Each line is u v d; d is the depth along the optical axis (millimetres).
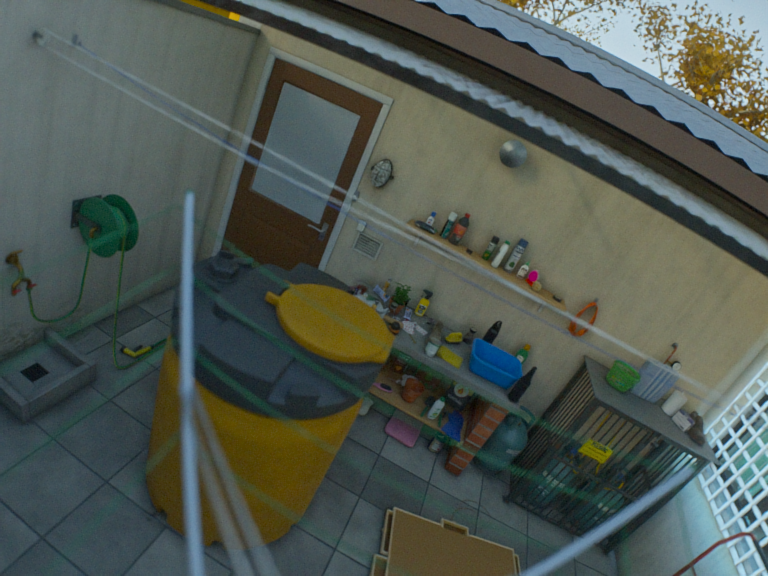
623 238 2613
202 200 3328
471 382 2670
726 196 2181
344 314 1848
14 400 1925
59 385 2134
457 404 3174
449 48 2284
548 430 2938
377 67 1643
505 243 2741
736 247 1457
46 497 1751
